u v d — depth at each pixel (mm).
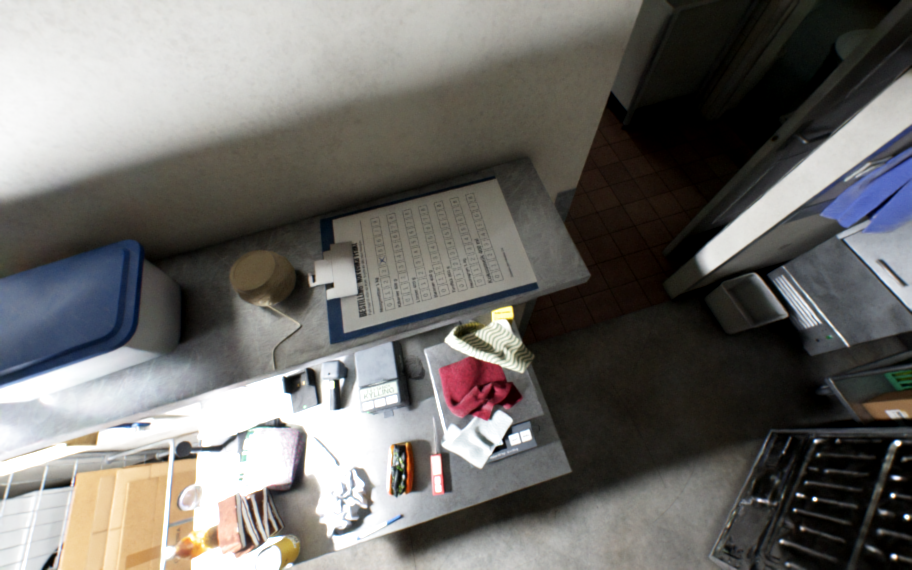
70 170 404
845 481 1267
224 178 472
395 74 414
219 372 477
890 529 1049
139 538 1429
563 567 1631
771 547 1360
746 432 1815
